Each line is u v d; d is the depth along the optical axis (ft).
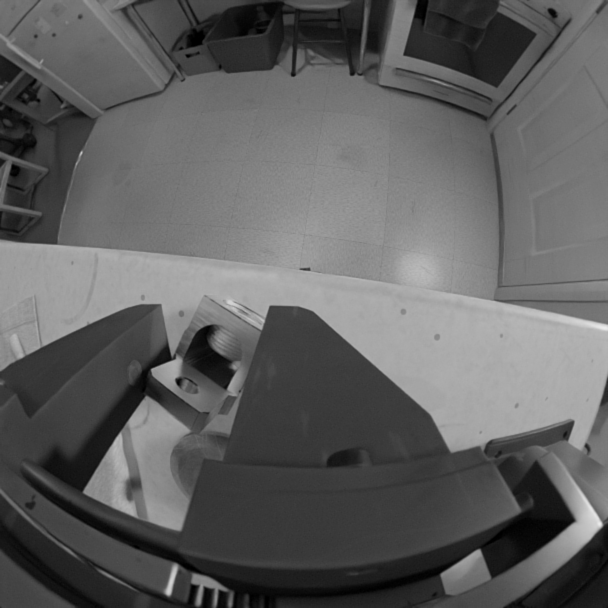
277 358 0.201
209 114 3.531
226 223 3.475
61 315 0.434
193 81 3.581
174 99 3.603
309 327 0.257
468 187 3.206
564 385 0.344
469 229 3.208
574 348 0.343
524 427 0.353
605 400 0.787
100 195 3.698
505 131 2.671
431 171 3.255
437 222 3.250
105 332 0.225
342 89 3.361
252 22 3.016
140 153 3.632
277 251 3.416
